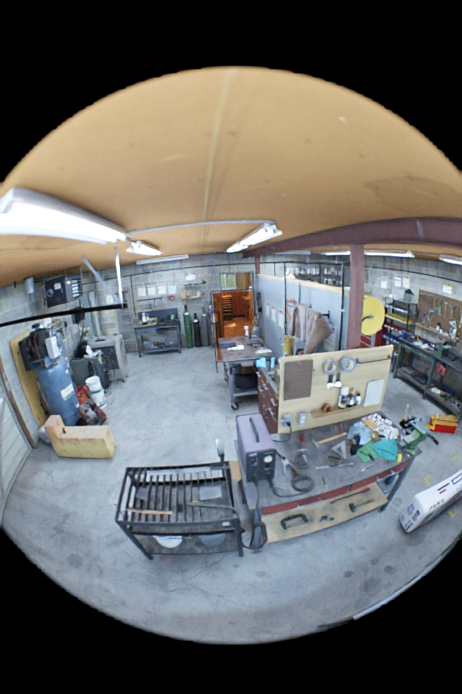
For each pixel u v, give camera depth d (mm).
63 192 504
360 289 1763
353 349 1943
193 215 1369
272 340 4461
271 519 1842
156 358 6468
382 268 5105
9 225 399
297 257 6818
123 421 3745
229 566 1538
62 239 1174
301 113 276
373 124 231
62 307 4393
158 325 6431
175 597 1151
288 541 1760
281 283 3572
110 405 4221
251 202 1134
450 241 755
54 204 521
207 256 6483
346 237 1785
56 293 3202
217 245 3761
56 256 1724
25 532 1209
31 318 2279
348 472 1505
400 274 4524
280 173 692
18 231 478
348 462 1599
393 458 1507
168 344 6886
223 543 1635
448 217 666
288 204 1164
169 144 420
